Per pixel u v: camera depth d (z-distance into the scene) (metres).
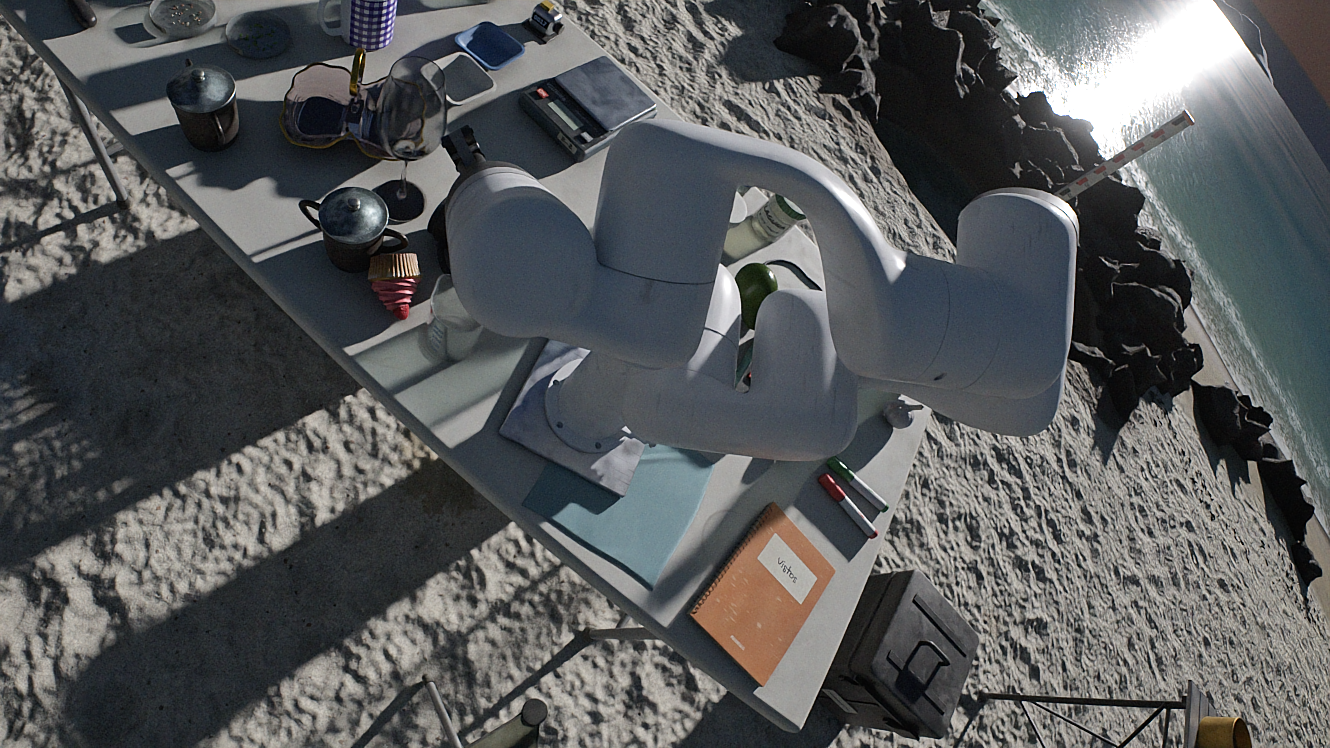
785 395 0.462
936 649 1.330
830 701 1.517
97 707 0.864
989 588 2.057
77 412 1.012
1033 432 0.466
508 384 0.729
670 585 0.731
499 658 1.253
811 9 2.900
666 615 0.714
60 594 0.897
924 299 0.329
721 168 0.286
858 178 2.595
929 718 1.292
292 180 0.684
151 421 1.080
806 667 0.774
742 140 0.294
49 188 1.106
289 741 1.002
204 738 0.933
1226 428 4.149
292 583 1.113
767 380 0.481
